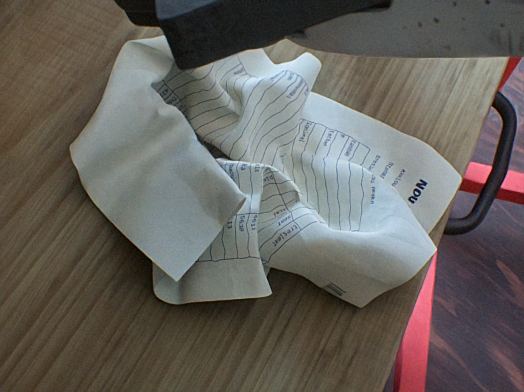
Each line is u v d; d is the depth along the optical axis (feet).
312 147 1.636
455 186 1.635
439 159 1.644
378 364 1.471
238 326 1.467
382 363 1.473
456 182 1.641
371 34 0.636
